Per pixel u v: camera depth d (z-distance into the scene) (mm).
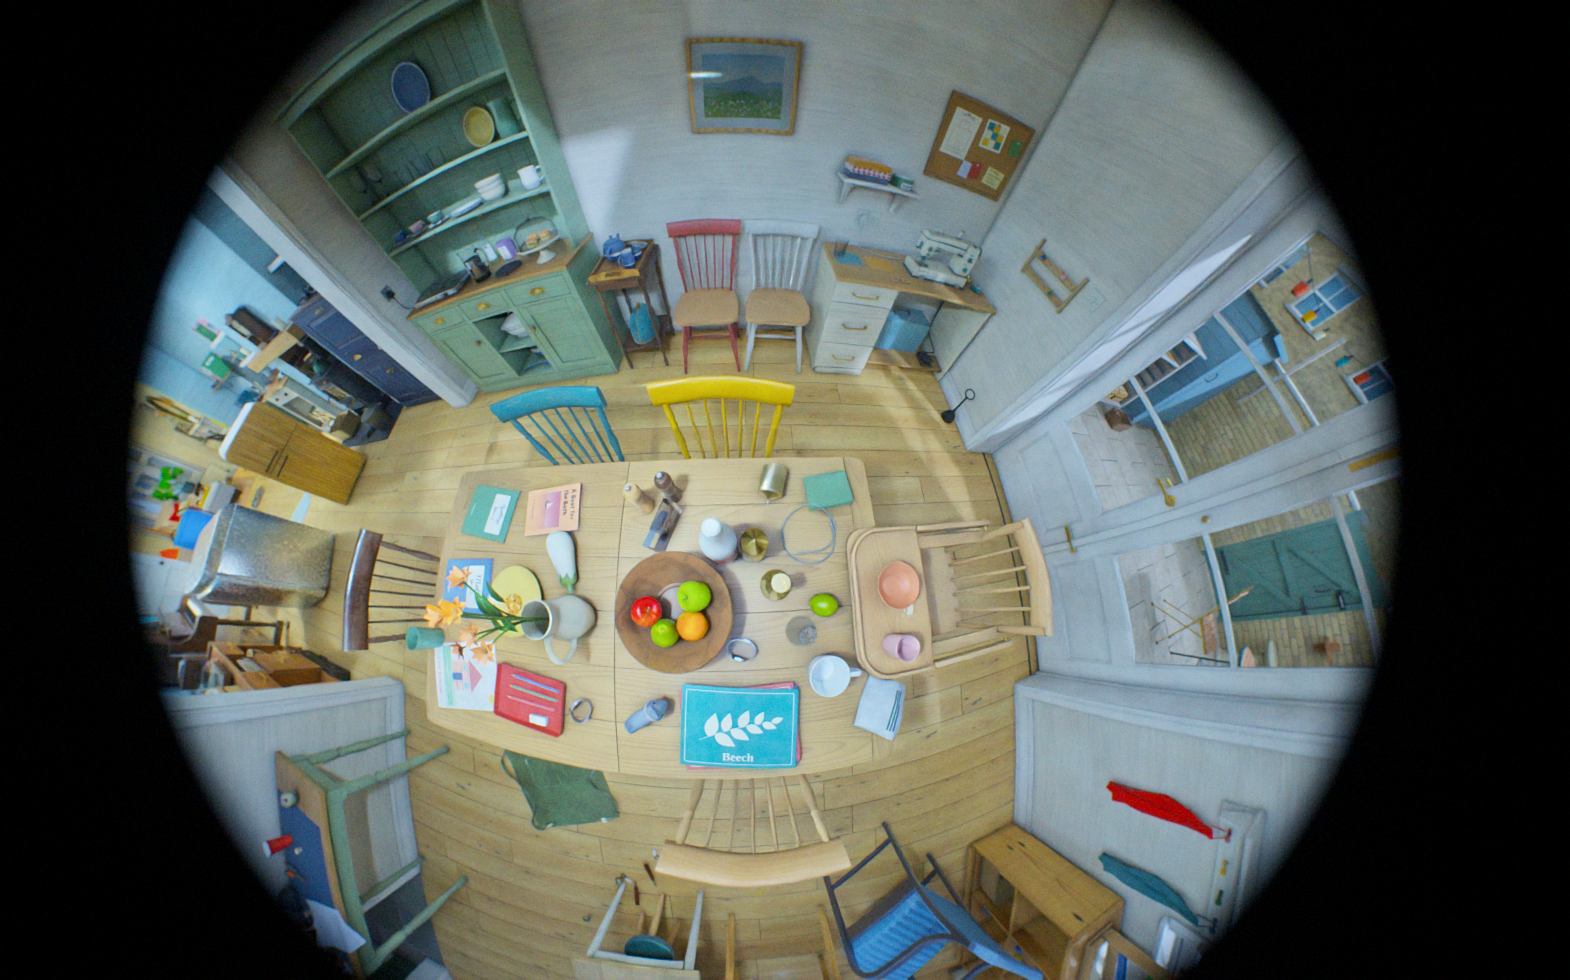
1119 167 395
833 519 790
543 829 804
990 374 1533
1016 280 1158
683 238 1400
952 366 1903
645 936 492
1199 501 514
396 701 869
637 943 460
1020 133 649
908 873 627
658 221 1274
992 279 1331
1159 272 438
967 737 1140
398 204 612
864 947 418
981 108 607
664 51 487
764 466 784
